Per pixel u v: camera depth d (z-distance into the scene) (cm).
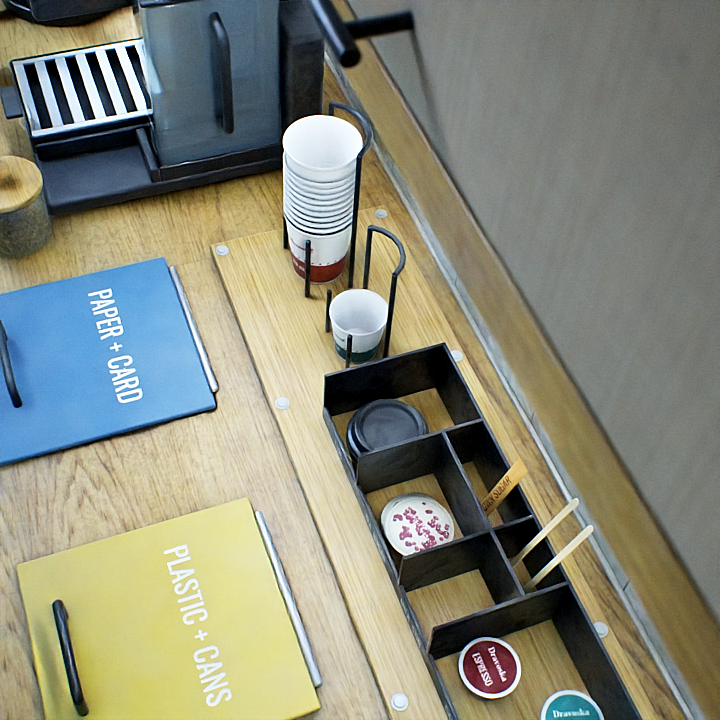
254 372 113.9
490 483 103.4
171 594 97.0
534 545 94.4
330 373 103.4
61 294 117.8
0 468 104.9
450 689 92.6
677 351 35.7
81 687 91.3
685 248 33.7
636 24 33.2
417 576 95.7
